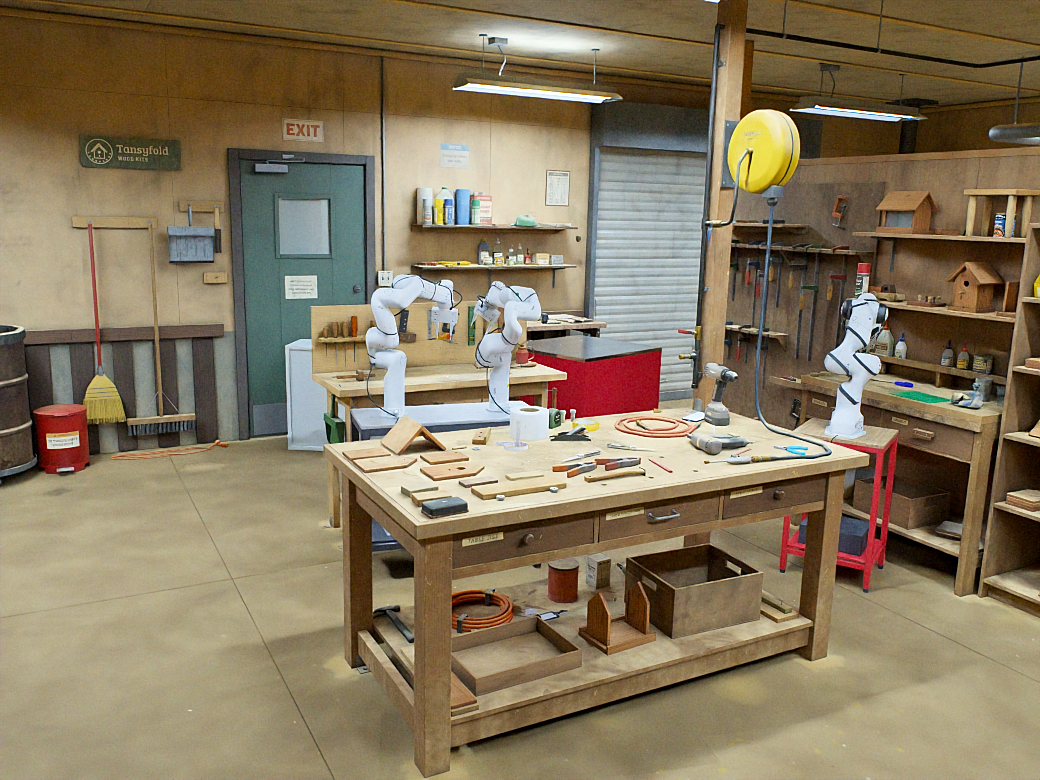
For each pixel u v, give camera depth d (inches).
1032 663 139.26
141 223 235.64
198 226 243.28
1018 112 326.63
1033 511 154.98
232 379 255.37
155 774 107.00
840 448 134.91
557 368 209.96
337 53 252.38
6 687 125.27
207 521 192.65
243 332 253.68
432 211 274.95
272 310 257.30
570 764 110.91
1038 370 151.13
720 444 128.91
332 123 255.37
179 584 160.47
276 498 208.92
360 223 264.94
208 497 208.44
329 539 183.96
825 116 345.00
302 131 251.68
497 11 205.23
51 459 222.58
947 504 179.34
